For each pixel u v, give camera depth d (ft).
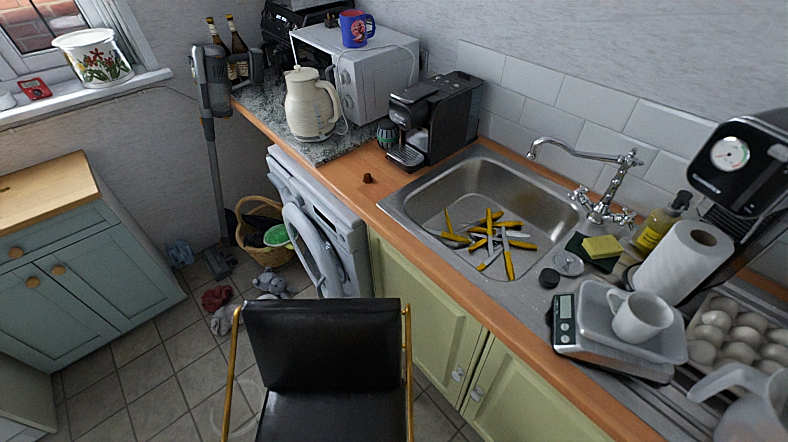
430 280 3.136
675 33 2.487
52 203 4.006
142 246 5.009
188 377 5.228
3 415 4.133
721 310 2.346
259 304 3.098
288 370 3.343
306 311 3.040
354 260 3.983
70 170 4.456
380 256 3.856
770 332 2.277
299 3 4.506
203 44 5.115
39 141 4.484
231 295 6.234
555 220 3.661
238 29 5.315
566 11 2.955
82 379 5.243
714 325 2.267
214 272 6.417
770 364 2.081
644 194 3.171
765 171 1.680
